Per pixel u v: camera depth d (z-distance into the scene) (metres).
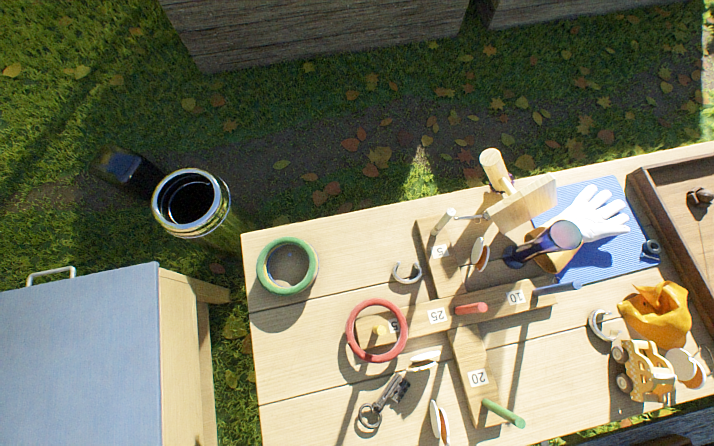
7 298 0.886
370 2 1.669
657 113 1.867
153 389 0.824
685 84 1.928
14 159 1.678
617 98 1.893
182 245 1.554
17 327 0.863
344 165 1.712
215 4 1.511
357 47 1.921
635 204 0.846
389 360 0.677
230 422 1.324
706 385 0.711
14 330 0.860
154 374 0.835
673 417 0.973
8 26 1.959
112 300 0.891
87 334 0.861
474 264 0.787
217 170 1.683
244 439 1.306
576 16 2.064
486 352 0.722
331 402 0.683
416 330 0.713
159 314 0.896
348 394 0.689
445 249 0.772
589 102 1.880
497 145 1.771
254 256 0.779
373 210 0.824
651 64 1.982
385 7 1.714
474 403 0.669
